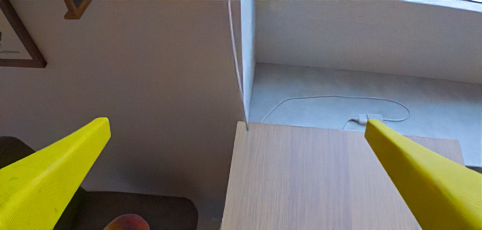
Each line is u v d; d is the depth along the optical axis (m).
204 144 0.817
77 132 0.086
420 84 0.874
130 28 0.531
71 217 0.906
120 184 1.106
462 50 0.792
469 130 0.786
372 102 0.837
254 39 0.799
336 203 0.564
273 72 0.896
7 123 0.849
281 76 0.887
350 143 0.634
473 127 0.792
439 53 0.812
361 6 0.710
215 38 0.534
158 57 0.582
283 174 0.597
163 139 0.818
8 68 0.646
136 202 0.950
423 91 0.860
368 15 0.727
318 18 0.751
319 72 0.896
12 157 0.703
